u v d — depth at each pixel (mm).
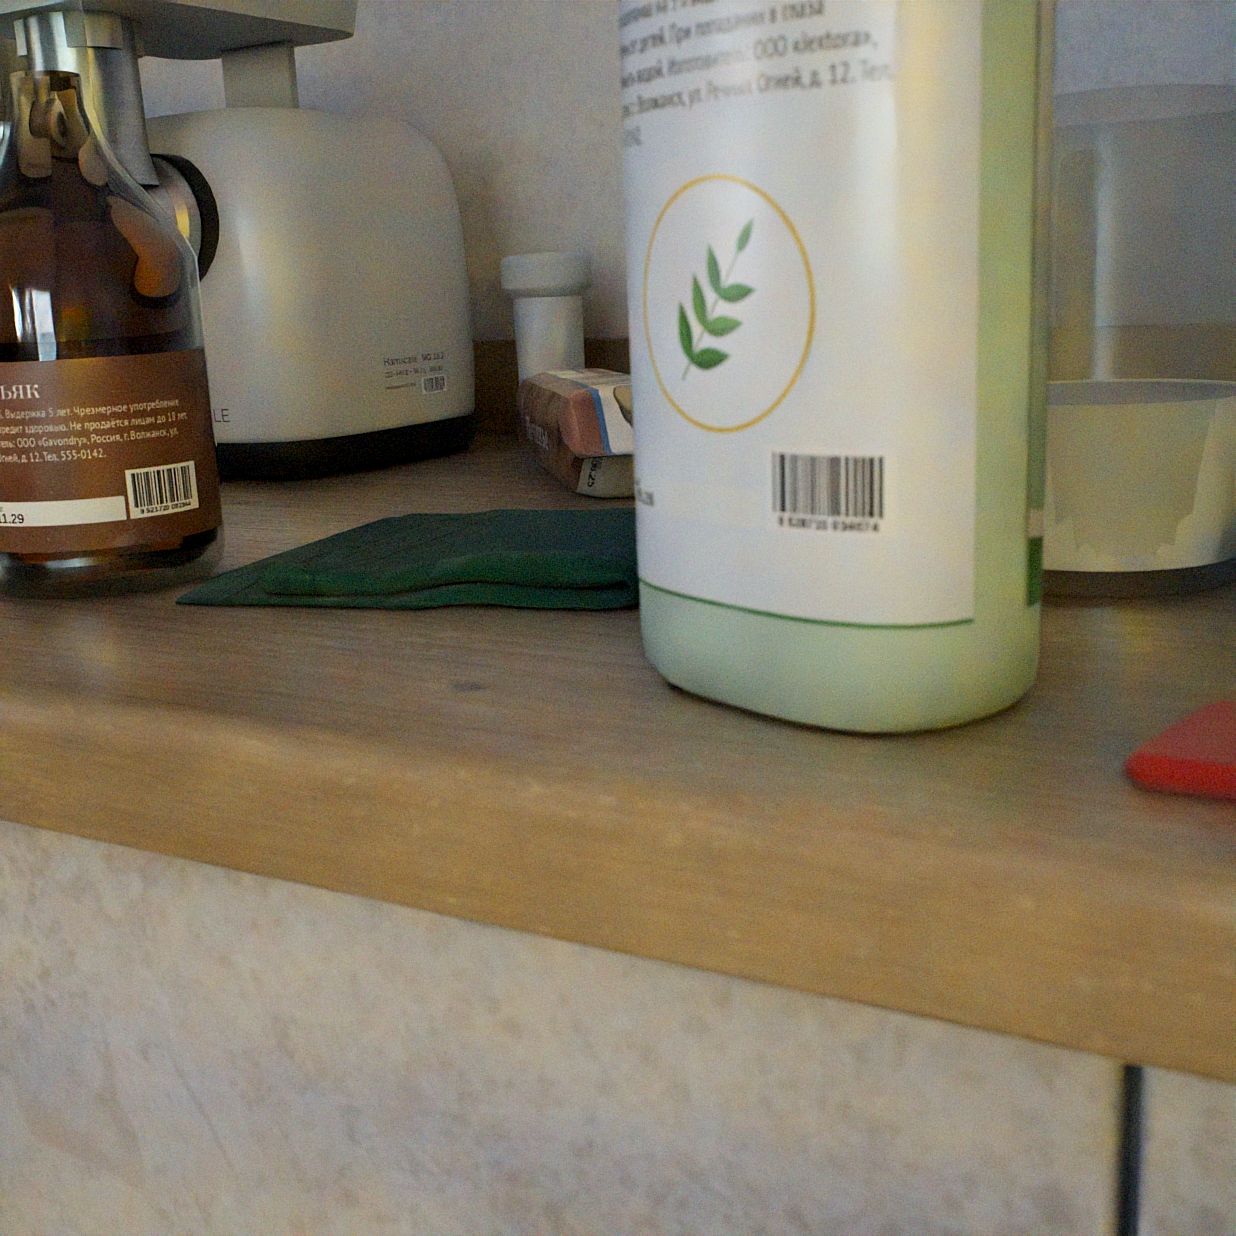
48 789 398
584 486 678
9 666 427
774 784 299
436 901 336
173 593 520
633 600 455
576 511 598
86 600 515
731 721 342
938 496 308
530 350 894
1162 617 419
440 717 356
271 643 439
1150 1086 284
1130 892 255
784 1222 333
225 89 851
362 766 340
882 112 292
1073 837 265
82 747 387
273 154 773
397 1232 398
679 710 353
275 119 782
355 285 807
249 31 790
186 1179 439
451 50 990
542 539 539
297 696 381
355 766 341
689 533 345
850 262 301
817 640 322
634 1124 349
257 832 360
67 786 393
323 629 454
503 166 988
